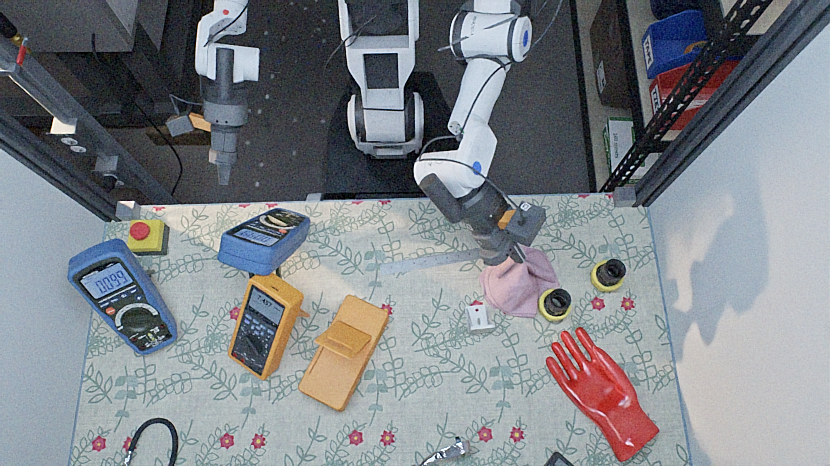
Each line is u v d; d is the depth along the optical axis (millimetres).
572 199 1369
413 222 1356
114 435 1210
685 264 1184
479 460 1185
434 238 1342
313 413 1219
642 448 1188
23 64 1207
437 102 2112
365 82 1446
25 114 2108
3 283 1019
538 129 2261
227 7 1176
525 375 1239
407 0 1280
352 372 1195
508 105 2298
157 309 1190
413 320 1281
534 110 2289
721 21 1209
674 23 1651
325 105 2309
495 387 1231
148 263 1332
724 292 1038
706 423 1115
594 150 2117
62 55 1775
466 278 1310
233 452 1196
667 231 1264
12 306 1041
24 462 1060
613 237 1337
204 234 1353
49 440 1134
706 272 1100
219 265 1328
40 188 1129
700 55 1295
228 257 1116
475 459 1185
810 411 818
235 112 1195
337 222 1358
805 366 826
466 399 1224
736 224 993
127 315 1177
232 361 1257
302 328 1278
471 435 1201
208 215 1368
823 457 793
